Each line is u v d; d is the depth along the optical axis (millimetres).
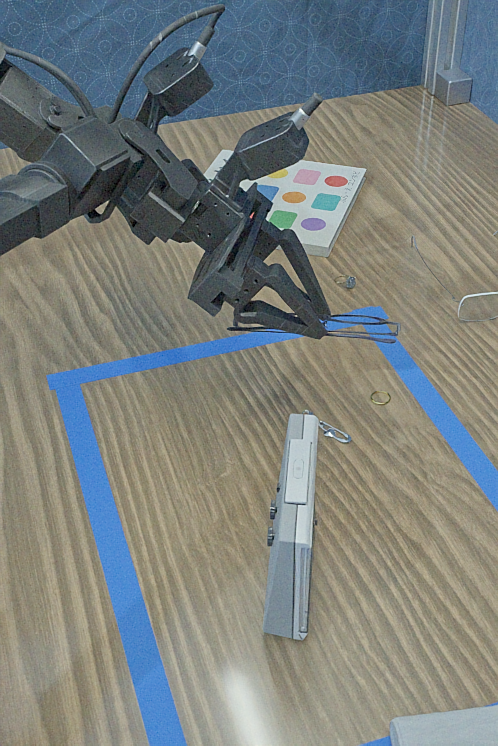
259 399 849
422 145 1233
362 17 1290
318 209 1082
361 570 699
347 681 628
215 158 1212
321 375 874
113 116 746
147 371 881
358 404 842
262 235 771
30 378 876
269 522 736
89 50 1200
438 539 721
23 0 1138
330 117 1303
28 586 692
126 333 927
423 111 1314
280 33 1267
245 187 1124
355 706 614
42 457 795
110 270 1014
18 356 901
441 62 1326
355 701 617
